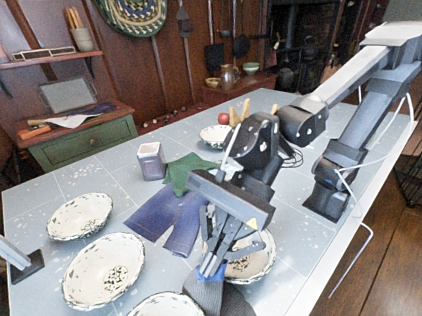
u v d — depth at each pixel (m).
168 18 1.548
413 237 1.342
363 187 0.616
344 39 4.553
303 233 0.502
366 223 1.451
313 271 0.430
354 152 0.441
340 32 4.242
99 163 0.823
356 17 4.257
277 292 0.399
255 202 0.240
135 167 0.783
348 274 1.182
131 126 1.291
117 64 1.437
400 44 0.309
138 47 1.486
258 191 0.297
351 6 4.151
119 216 0.586
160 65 1.653
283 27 3.352
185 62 1.796
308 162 0.736
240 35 2.018
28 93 1.182
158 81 1.695
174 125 1.076
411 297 1.070
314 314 1.037
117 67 1.445
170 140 0.943
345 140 0.459
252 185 0.298
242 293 0.402
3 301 1.187
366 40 0.349
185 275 0.438
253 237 0.306
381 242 1.328
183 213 0.546
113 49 1.384
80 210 0.582
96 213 0.592
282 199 0.598
